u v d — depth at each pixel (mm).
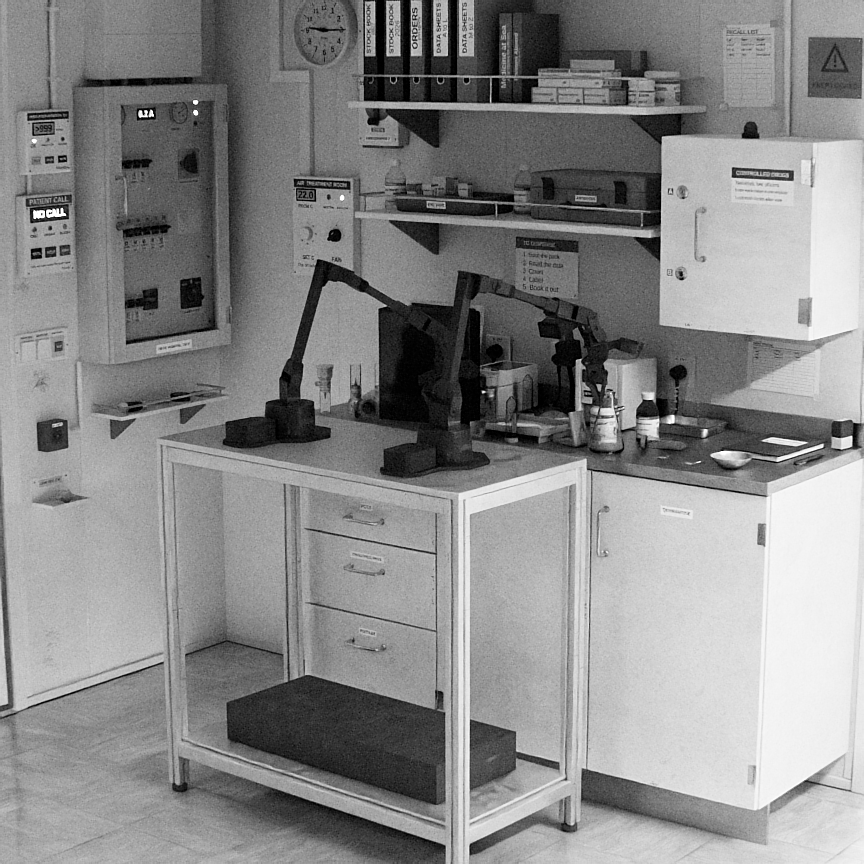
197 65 5864
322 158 5838
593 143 5245
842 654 4923
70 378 5724
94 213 5611
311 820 4887
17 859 4616
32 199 5473
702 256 4772
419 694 5230
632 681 4798
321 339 5947
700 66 5008
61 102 5567
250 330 6123
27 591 5678
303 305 5971
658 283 5188
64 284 5662
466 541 4331
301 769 4825
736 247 4714
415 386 5189
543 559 4910
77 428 5741
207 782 5141
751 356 5045
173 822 4865
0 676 5624
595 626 4842
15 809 4931
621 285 5260
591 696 4881
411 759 4619
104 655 5958
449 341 4587
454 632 4356
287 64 5867
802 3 4800
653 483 4675
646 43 5096
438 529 5103
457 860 4453
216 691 5883
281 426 4871
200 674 6044
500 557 4992
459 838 4443
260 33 5916
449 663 4380
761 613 4543
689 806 4825
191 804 4986
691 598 4657
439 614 5145
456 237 5576
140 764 5267
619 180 4983
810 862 4596
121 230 5616
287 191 5943
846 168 4700
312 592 5414
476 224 5183
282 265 6000
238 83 6001
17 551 5615
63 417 5719
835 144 4638
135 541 6014
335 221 5797
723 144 4692
